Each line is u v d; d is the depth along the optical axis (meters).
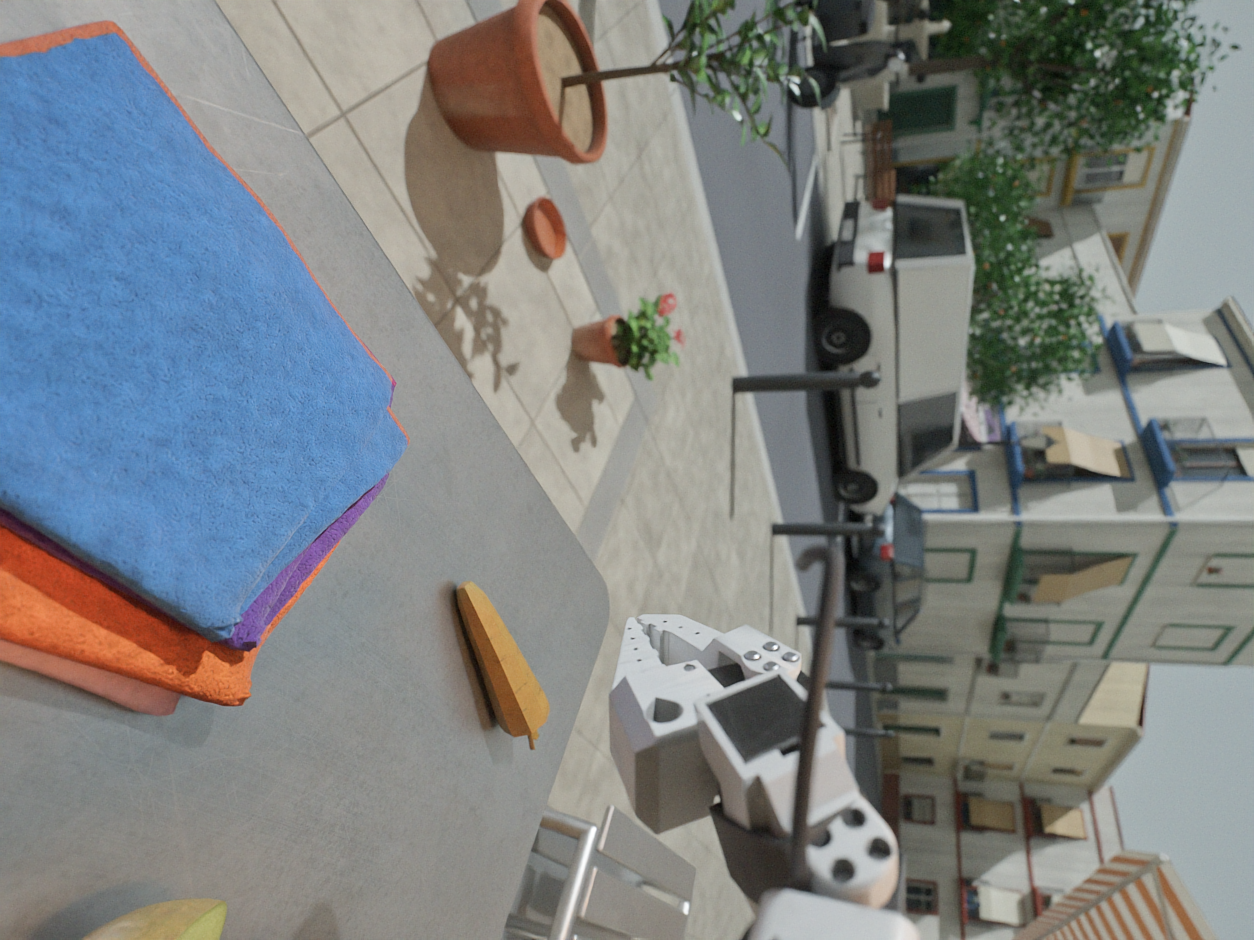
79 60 0.206
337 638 0.308
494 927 0.426
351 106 1.198
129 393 0.203
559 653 0.506
